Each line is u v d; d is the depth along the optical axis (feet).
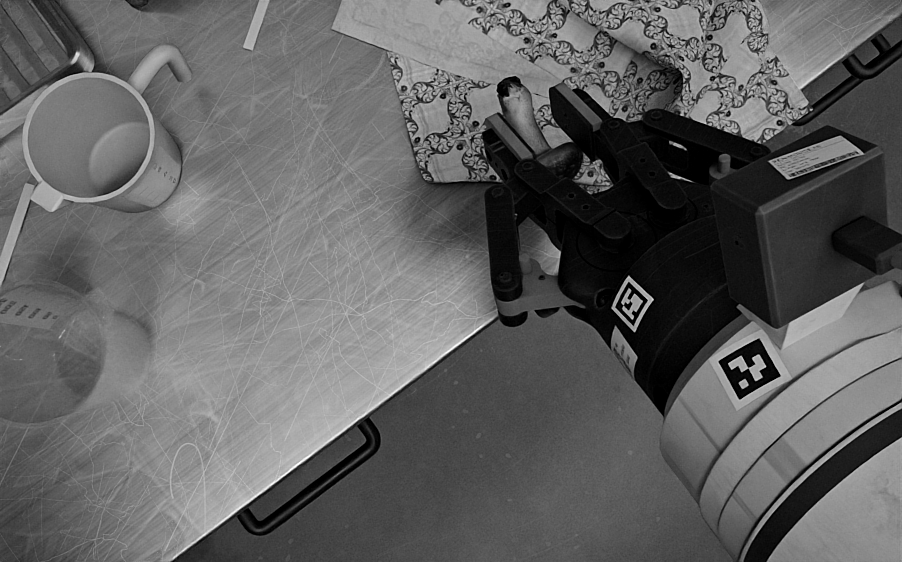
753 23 1.802
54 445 1.821
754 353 0.983
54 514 1.809
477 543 4.683
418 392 4.758
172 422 1.824
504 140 1.423
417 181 1.868
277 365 1.834
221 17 1.904
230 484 1.812
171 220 1.863
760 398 0.963
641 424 4.736
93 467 1.817
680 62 1.710
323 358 1.835
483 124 1.839
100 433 1.823
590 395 4.751
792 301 0.884
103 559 1.800
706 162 1.352
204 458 1.817
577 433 4.733
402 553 4.680
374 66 1.892
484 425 4.740
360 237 1.858
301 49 1.896
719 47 1.812
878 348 0.949
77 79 1.641
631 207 1.286
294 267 1.853
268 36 1.899
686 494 4.701
